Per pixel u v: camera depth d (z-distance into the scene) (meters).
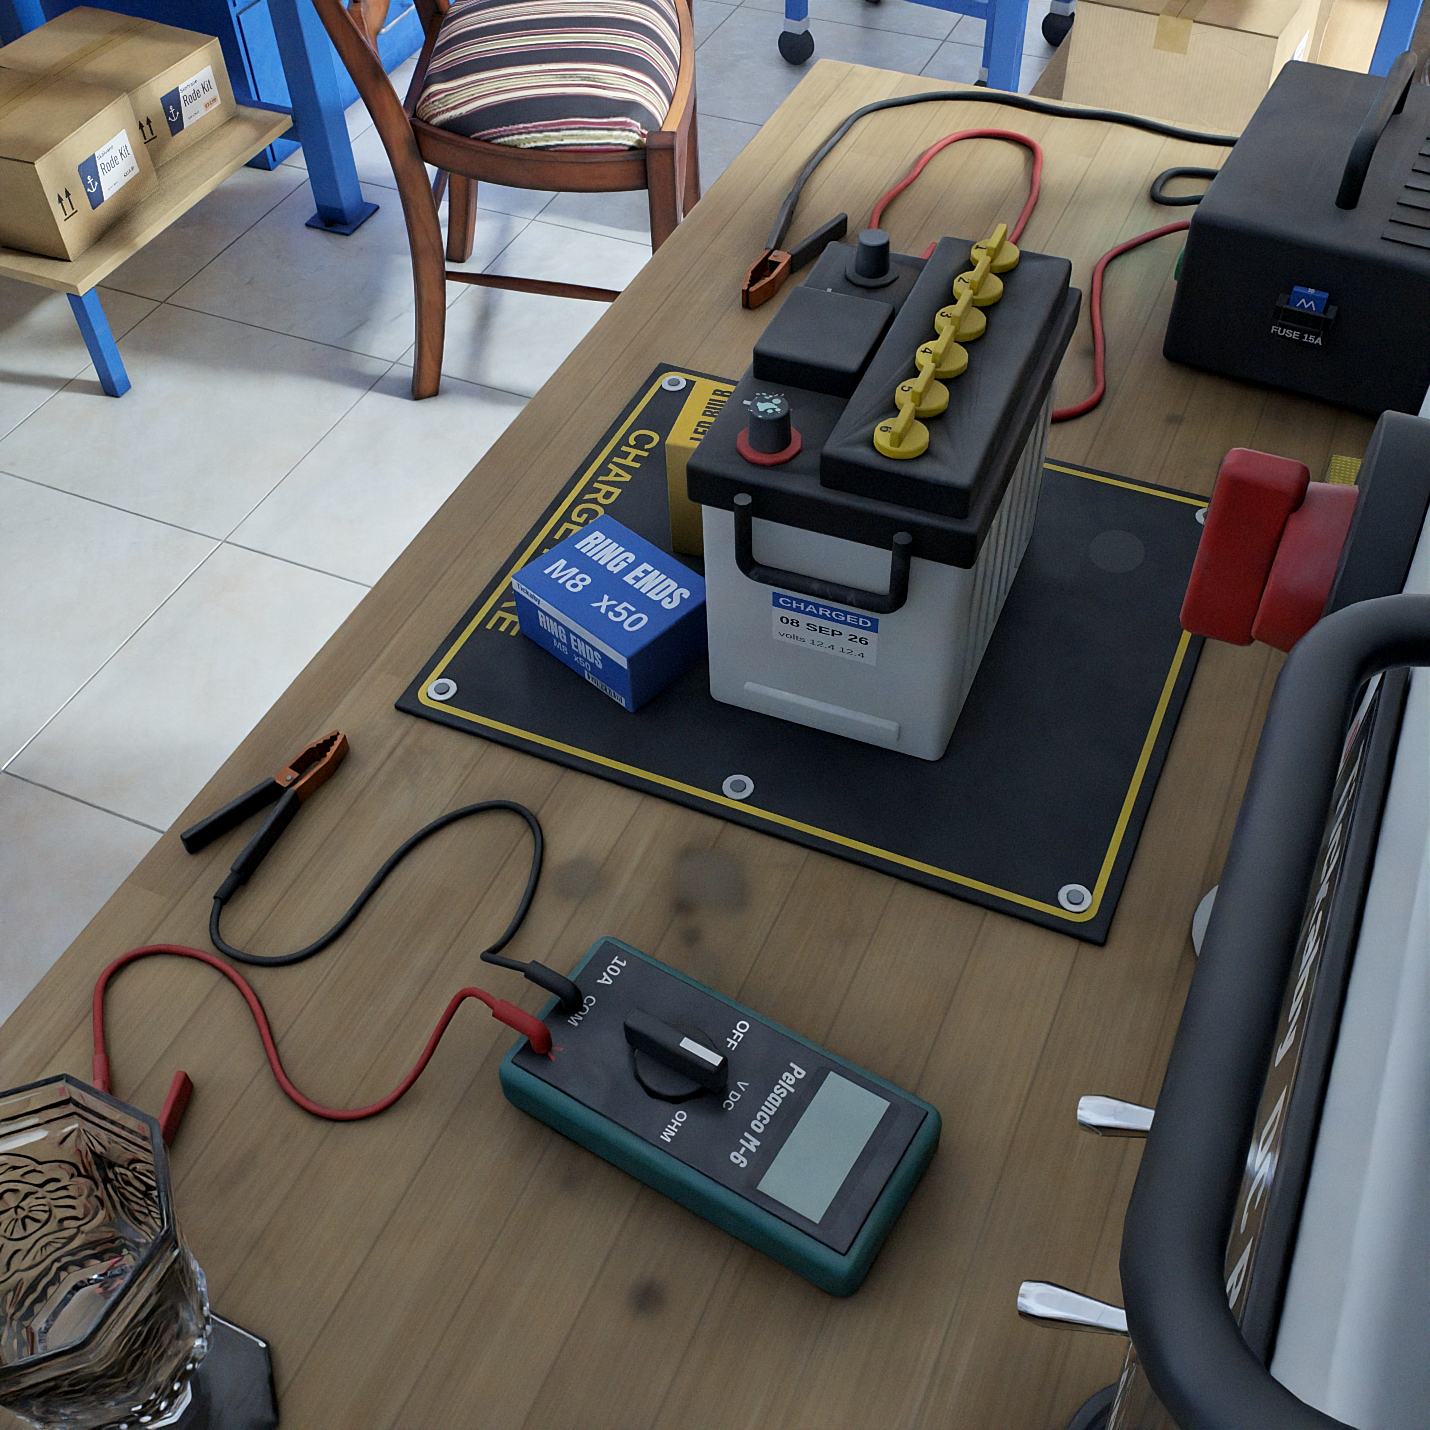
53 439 2.327
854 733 0.745
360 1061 0.645
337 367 2.429
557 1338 0.567
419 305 2.249
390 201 2.758
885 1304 0.572
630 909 0.692
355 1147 0.619
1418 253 0.835
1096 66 2.293
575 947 0.680
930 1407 0.547
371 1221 0.598
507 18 2.124
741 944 0.678
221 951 0.679
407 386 2.390
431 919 0.691
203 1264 0.589
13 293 2.594
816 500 0.642
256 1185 0.610
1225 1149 0.109
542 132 2.009
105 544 2.164
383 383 2.397
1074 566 0.827
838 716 0.735
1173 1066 0.115
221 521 2.191
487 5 2.170
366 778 0.747
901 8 3.217
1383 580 0.299
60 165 2.212
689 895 0.696
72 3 2.756
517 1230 0.594
